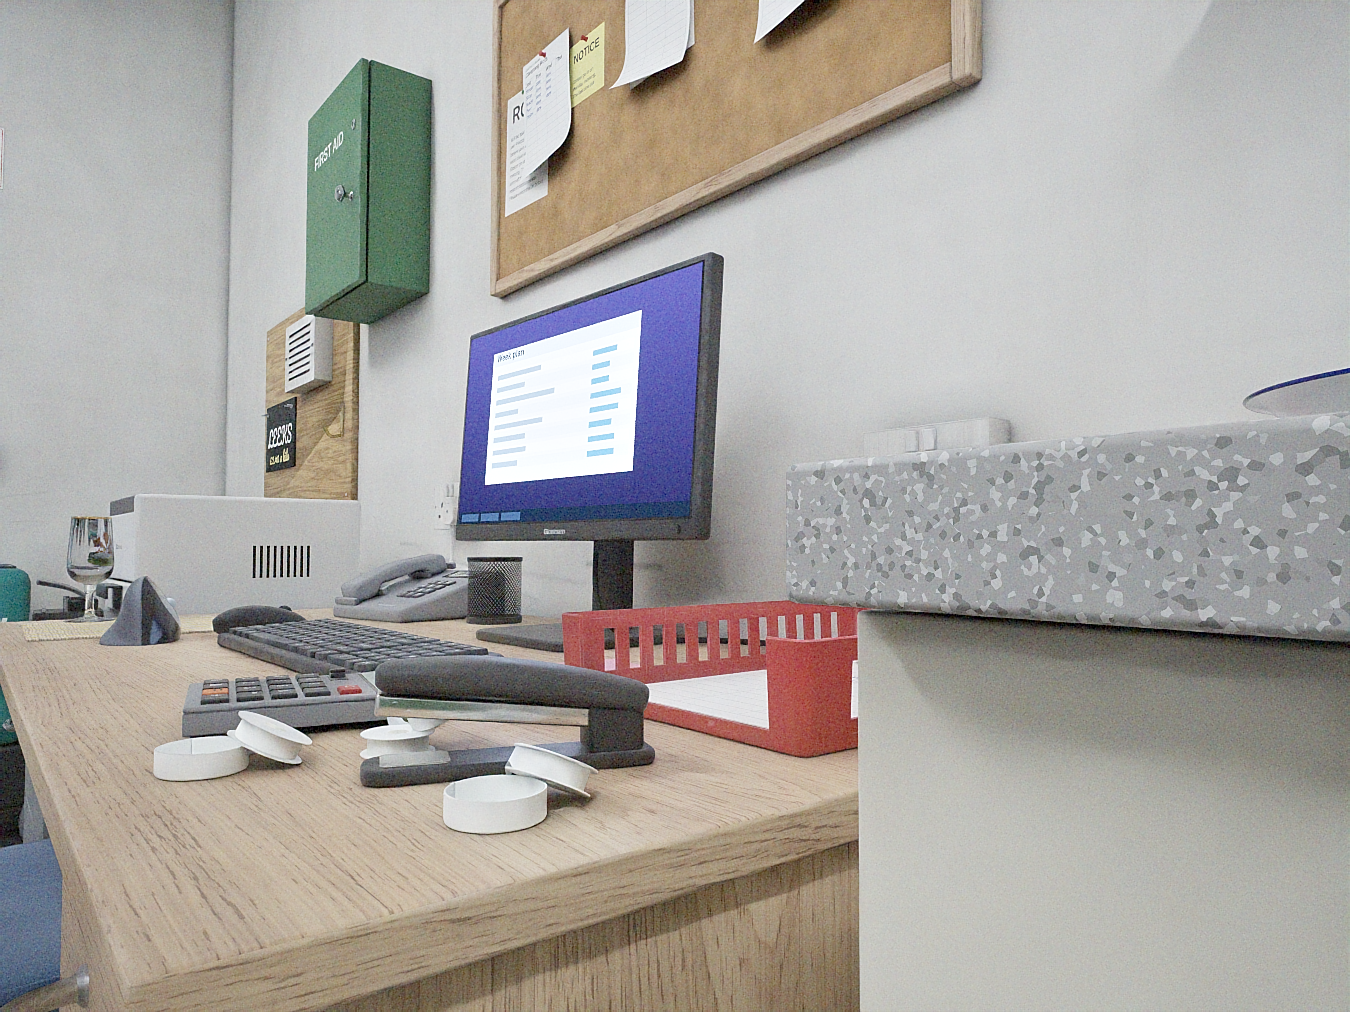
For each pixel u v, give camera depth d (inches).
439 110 74.07
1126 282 30.01
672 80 48.73
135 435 123.27
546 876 12.58
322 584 68.32
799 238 41.81
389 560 80.30
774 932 15.87
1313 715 7.14
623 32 52.49
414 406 76.70
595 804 15.84
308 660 31.40
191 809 15.52
